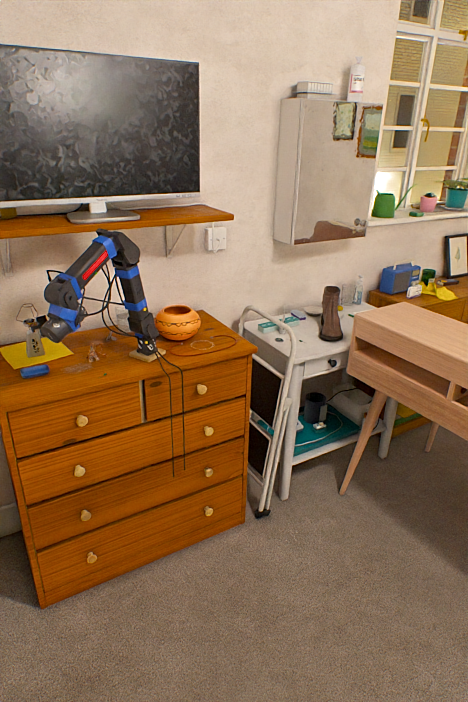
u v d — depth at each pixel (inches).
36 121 54.67
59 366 61.90
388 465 98.61
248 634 65.15
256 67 72.01
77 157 58.24
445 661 62.49
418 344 67.11
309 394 98.48
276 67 73.60
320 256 92.46
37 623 65.85
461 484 93.85
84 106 56.56
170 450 68.64
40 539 63.07
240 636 64.87
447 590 72.14
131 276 57.52
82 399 58.48
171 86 60.67
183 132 63.62
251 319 89.69
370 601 70.15
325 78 78.57
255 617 67.43
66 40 58.66
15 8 55.03
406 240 103.09
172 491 71.85
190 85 61.80
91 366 62.11
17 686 58.47
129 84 58.12
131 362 63.42
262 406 80.67
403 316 75.67
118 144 60.06
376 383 75.40
